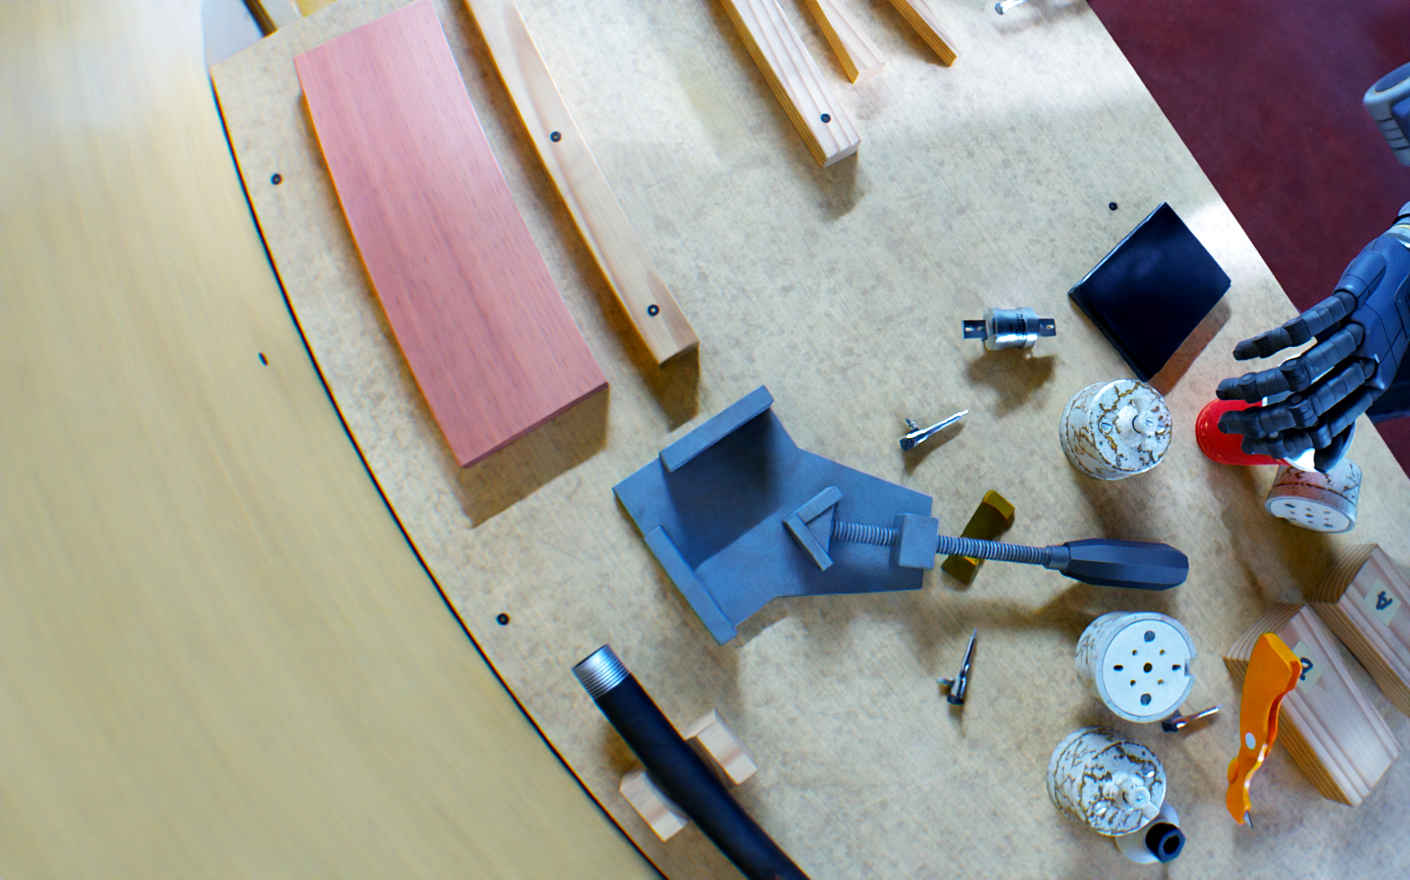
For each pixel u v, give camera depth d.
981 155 0.632
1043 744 0.512
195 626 0.136
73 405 0.122
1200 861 0.530
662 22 0.538
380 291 0.383
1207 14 2.061
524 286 0.430
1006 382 0.586
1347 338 0.511
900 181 0.594
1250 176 1.963
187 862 0.078
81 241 0.155
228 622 0.155
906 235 0.584
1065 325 0.623
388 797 0.183
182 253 0.242
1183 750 0.556
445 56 0.438
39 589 0.079
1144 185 0.697
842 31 0.586
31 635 0.070
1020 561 0.524
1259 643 0.553
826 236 0.555
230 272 0.294
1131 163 0.697
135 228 0.202
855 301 0.551
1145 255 0.660
